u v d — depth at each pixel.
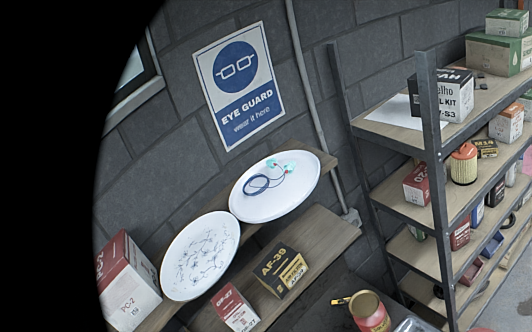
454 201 1.284
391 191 1.331
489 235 1.615
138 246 0.546
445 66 1.407
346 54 0.962
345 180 1.225
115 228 0.465
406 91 1.224
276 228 1.007
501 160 1.460
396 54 1.157
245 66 0.672
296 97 0.876
